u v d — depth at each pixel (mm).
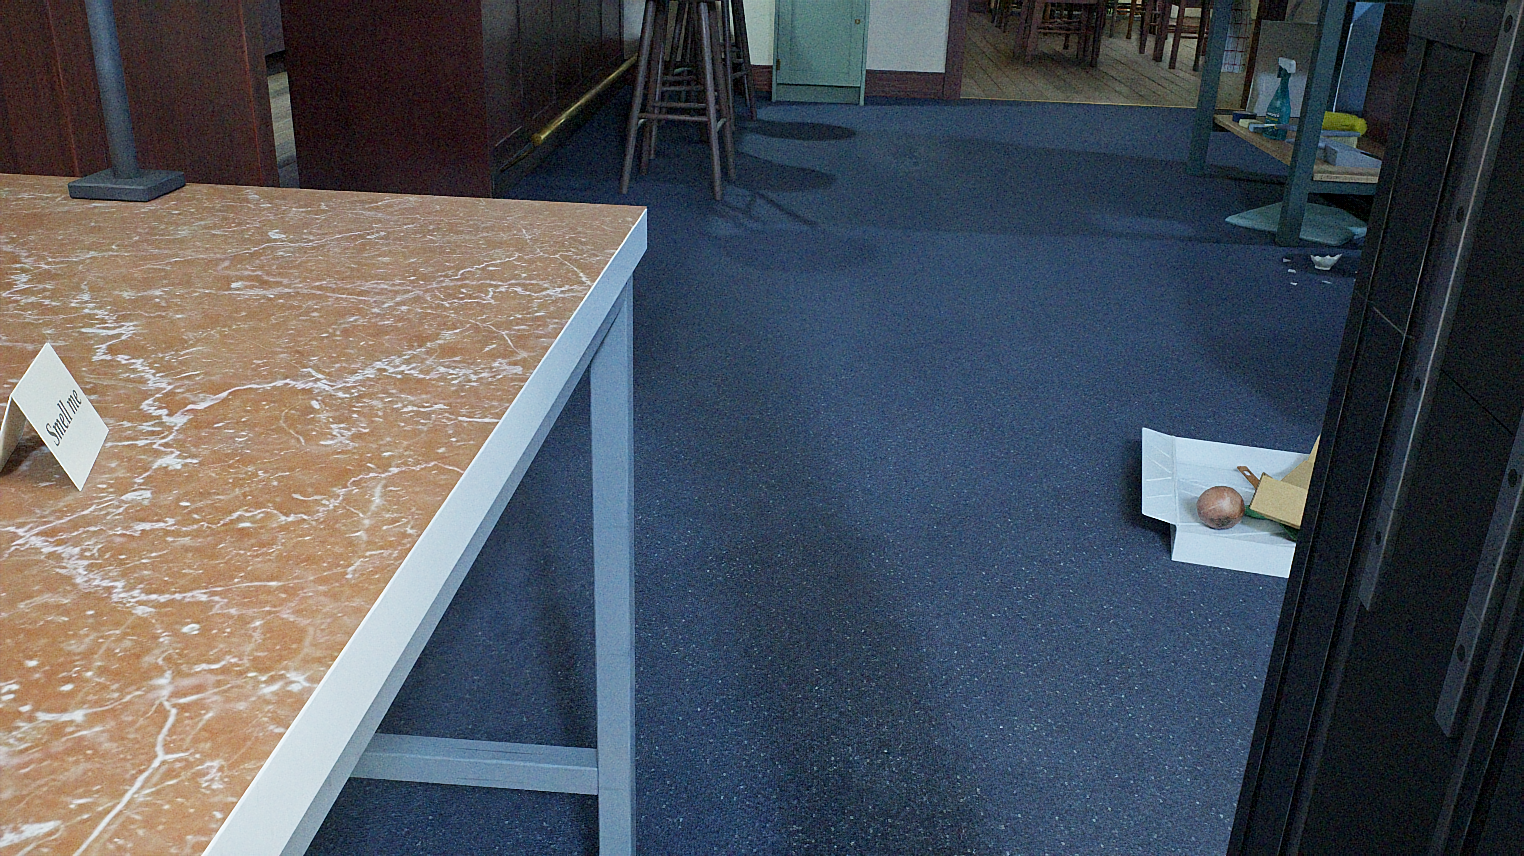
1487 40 410
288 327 690
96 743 356
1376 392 485
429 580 489
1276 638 580
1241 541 1966
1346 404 520
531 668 1666
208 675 388
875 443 2395
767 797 1445
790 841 1379
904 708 1614
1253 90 4866
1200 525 2118
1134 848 1389
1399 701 442
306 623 417
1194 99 6920
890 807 1437
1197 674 1710
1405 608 443
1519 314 379
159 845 320
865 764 1507
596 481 1034
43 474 512
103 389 598
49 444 491
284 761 364
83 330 673
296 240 855
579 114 5409
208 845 320
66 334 667
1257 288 3480
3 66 1624
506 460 596
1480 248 407
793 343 2912
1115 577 1949
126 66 1910
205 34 2148
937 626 1799
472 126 3949
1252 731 1595
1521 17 385
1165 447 2274
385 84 3911
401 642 460
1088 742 1562
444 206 959
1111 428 2506
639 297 3197
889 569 1947
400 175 4020
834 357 2834
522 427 624
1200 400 2667
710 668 1681
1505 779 367
